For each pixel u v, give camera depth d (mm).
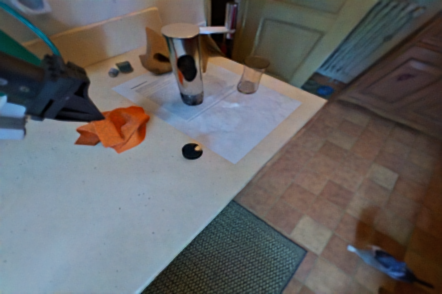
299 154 1280
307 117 358
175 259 894
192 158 289
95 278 203
